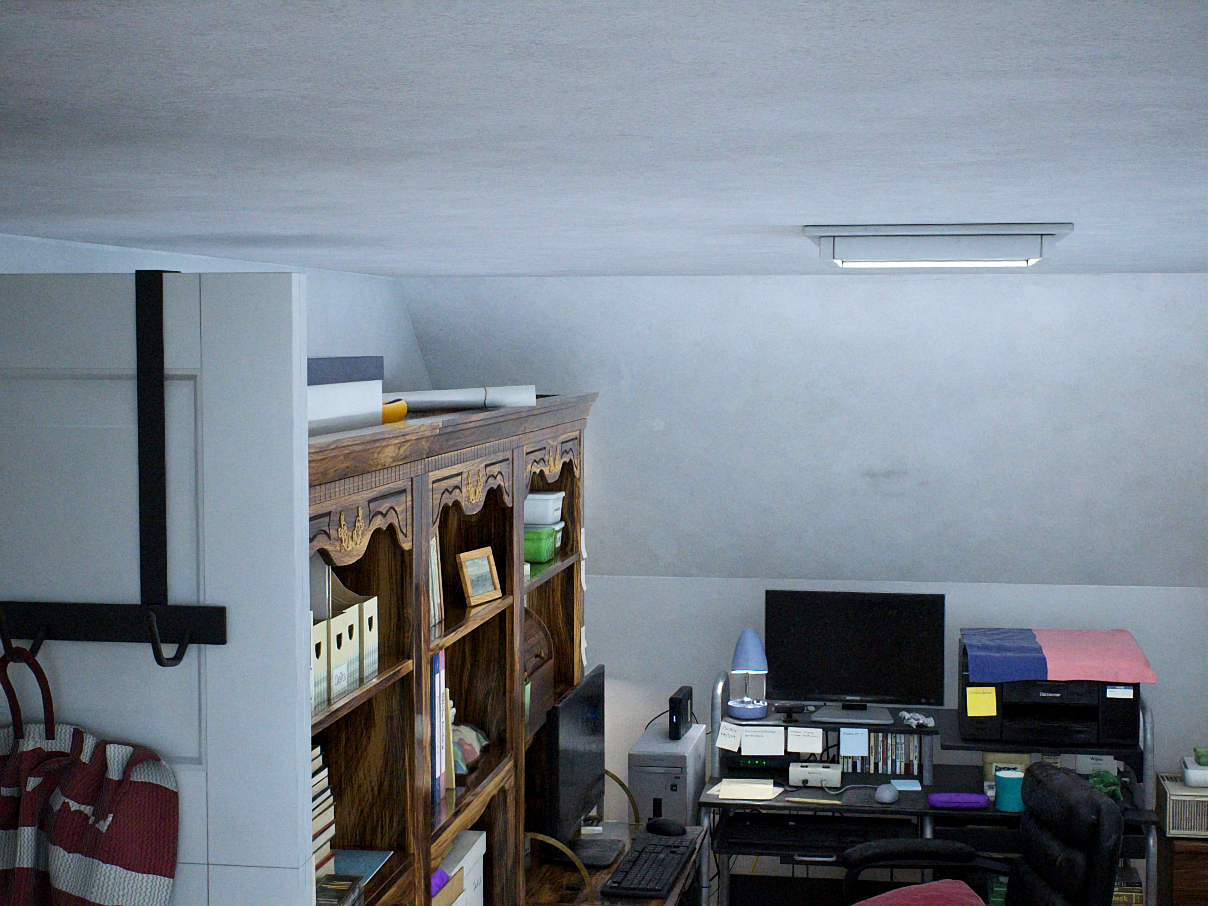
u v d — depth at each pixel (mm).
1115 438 5161
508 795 4048
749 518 5664
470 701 4084
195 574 1469
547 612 4878
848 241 2610
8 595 1488
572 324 5003
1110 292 4683
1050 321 4795
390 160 1636
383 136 1439
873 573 5840
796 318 4889
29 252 2882
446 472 3437
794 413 5219
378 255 3569
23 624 1480
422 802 3279
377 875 3105
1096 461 5255
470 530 4060
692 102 1230
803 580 5910
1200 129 1394
